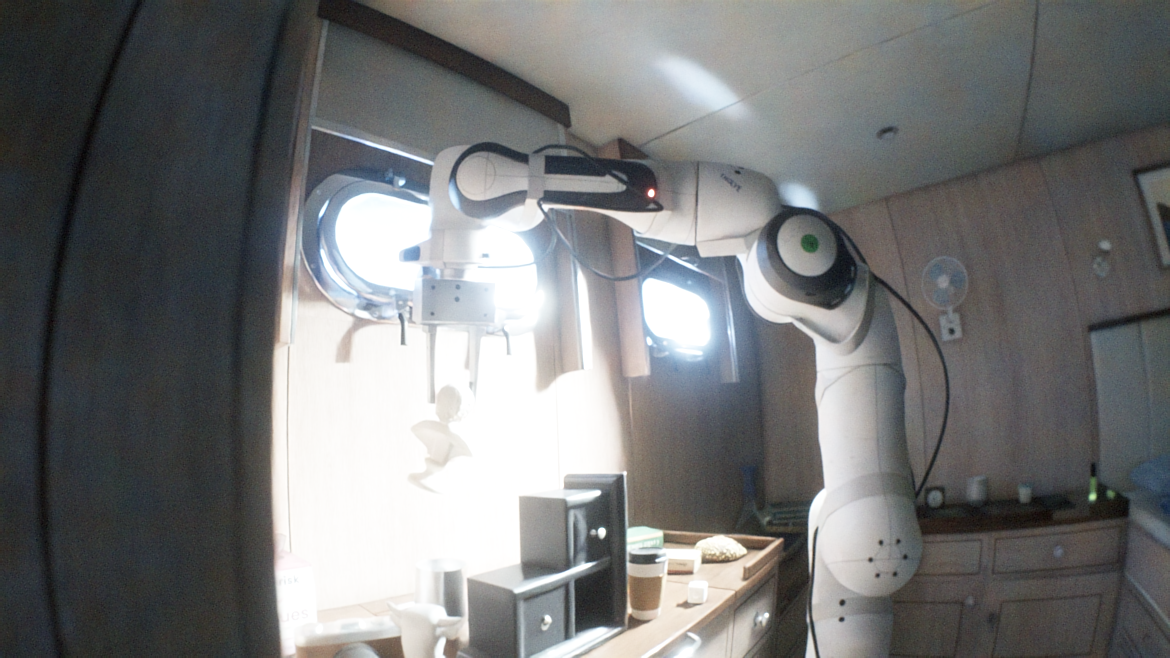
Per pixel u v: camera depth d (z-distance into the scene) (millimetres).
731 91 1100
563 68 1081
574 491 657
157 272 175
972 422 1217
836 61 894
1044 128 798
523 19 920
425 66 964
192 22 190
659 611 642
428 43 948
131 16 171
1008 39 573
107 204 164
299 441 772
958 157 1140
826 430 460
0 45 131
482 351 1034
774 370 1980
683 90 1125
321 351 820
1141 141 500
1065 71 540
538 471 1082
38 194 145
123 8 168
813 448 1788
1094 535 565
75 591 135
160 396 170
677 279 1617
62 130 152
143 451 162
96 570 142
